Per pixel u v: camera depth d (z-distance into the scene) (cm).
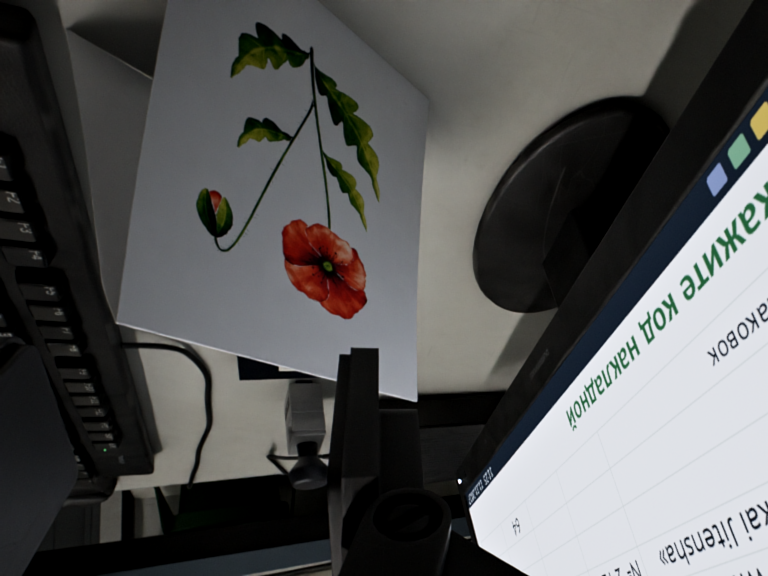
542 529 37.2
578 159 32.8
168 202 17.3
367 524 8.2
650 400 25.1
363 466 8.8
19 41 20.0
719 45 29.9
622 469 27.9
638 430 26.2
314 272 21.4
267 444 58.8
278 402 51.6
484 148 32.0
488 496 45.5
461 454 66.0
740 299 19.8
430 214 35.5
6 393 9.1
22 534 9.5
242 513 163.9
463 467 49.7
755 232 18.8
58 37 21.9
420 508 8.9
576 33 27.2
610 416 28.1
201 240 17.9
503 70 28.0
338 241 22.6
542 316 50.1
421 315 45.1
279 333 19.7
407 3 24.1
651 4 26.9
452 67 27.1
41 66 21.3
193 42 18.6
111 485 55.7
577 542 33.1
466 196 34.9
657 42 28.8
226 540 66.6
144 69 23.7
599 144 32.3
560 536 35.0
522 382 36.3
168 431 51.1
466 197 35.0
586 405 30.0
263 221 19.9
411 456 10.4
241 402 49.9
